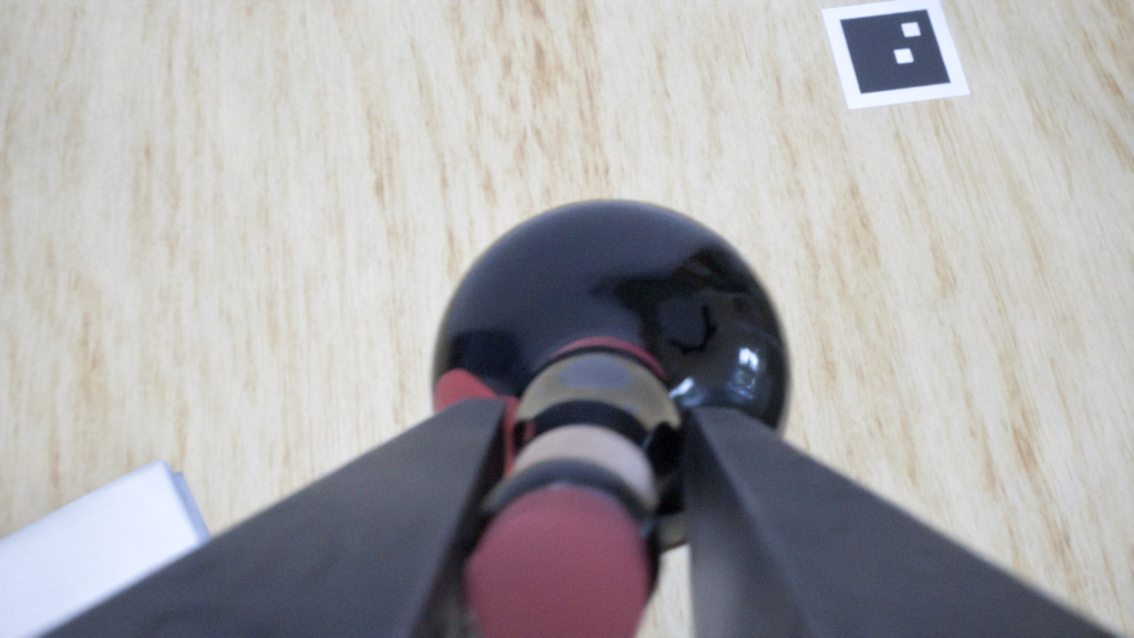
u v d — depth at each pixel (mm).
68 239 489
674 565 418
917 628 51
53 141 511
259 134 507
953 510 422
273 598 52
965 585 58
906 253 468
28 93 523
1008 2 520
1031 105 496
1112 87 498
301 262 479
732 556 77
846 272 465
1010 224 471
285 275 476
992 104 497
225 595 52
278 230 486
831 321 456
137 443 448
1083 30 511
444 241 480
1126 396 438
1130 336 448
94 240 488
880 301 459
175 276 479
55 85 524
